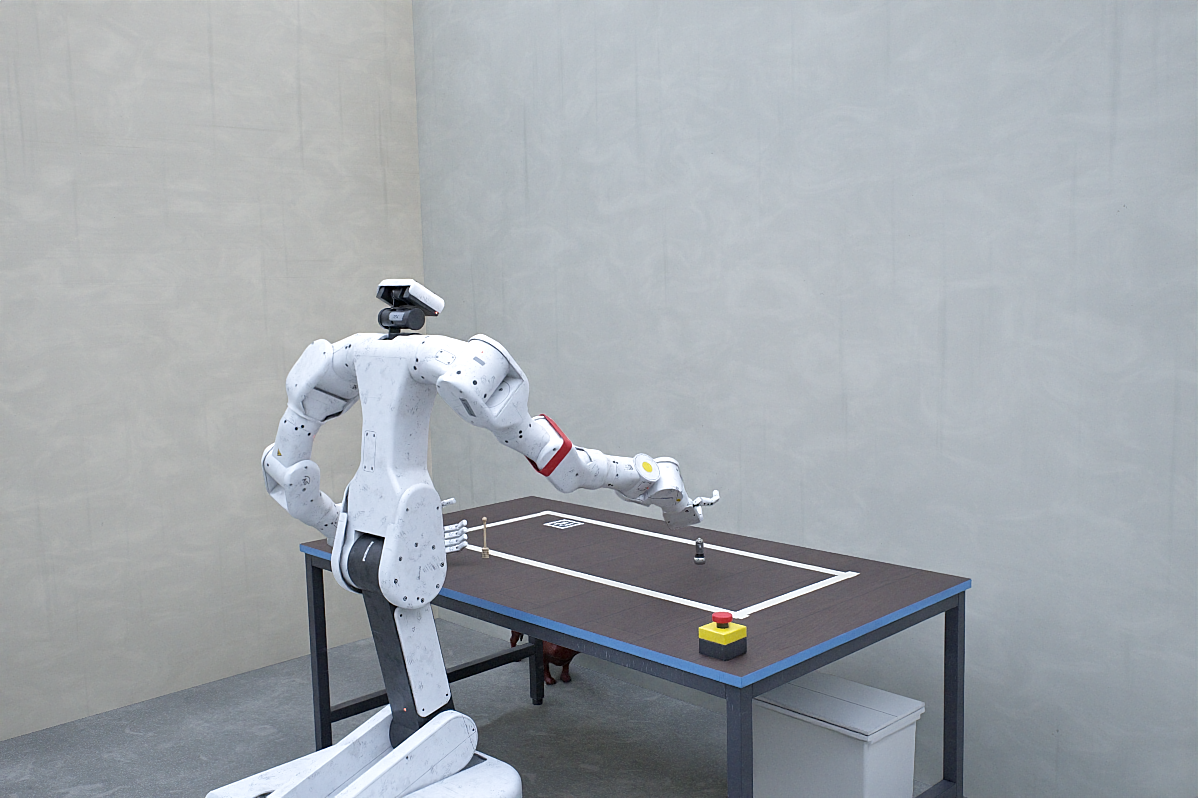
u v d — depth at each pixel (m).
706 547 3.084
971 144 2.941
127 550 3.941
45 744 3.657
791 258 3.384
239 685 4.145
